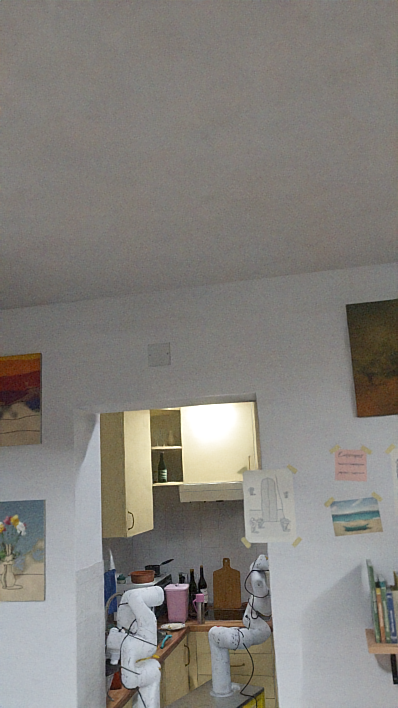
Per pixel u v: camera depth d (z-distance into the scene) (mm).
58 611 2423
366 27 1110
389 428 2275
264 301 2482
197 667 4071
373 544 2208
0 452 2617
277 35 1118
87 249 2095
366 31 1120
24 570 2470
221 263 2302
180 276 2426
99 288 2523
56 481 2533
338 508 2259
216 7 1044
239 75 1224
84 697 2403
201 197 1750
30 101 1272
